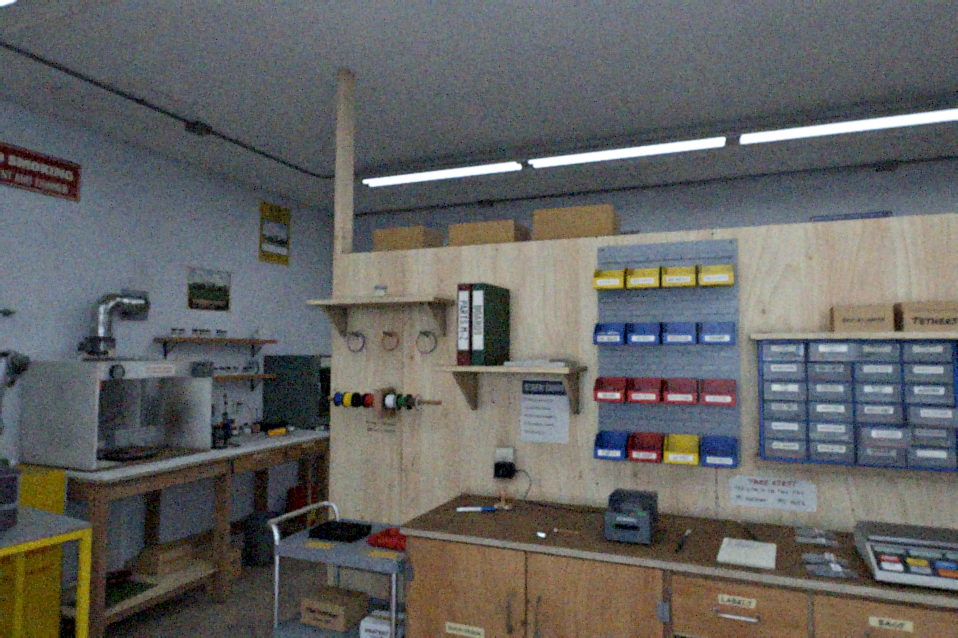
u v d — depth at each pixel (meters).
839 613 1.529
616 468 2.238
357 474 2.652
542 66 2.789
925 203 4.197
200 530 4.300
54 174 3.416
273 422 4.590
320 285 5.590
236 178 4.620
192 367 3.536
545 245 2.387
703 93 3.071
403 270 2.621
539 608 1.813
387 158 4.125
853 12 2.336
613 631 1.729
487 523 2.030
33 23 2.227
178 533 4.131
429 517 2.100
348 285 2.723
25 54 2.664
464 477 2.462
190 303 4.254
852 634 1.516
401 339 2.606
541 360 2.136
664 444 2.153
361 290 2.696
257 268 4.858
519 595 1.838
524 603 1.831
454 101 3.183
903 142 3.767
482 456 2.438
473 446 2.455
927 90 3.023
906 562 1.533
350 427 2.678
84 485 2.975
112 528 3.534
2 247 3.171
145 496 3.907
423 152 3.998
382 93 3.089
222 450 3.685
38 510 2.570
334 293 2.749
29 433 3.181
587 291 2.314
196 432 3.683
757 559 1.667
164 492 4.036
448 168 4.002
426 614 1.950
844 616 1.525
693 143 3.519
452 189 4.903
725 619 1.626
